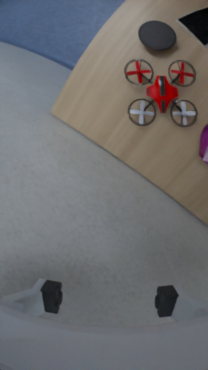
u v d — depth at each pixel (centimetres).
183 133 29.1
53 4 66.7
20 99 31.2
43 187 19.8
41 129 27.7
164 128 29.5
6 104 27.2
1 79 33.5
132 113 29.5
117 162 33.9
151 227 25.7
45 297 8.6
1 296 9.5
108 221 21.8
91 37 80.0
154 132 30.3
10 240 13.3
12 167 19.0
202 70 22.6
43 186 19.9
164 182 34.5
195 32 18.8
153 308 15.6
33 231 15.3
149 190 33.3
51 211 18.2
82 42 82.6
